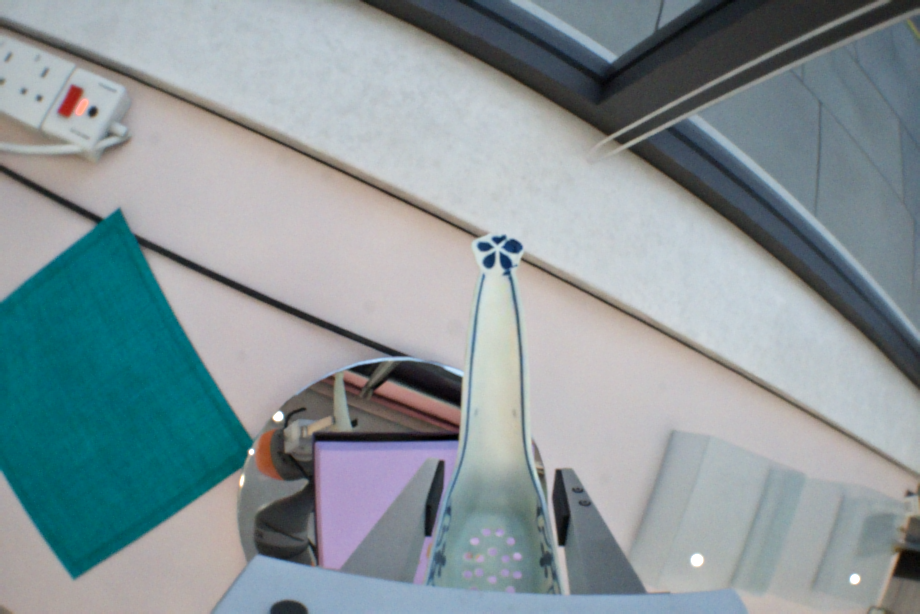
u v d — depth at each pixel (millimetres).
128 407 358
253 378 401
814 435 657
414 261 459
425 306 460
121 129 353
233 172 406
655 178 539
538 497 164
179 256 380
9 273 320
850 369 671
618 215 516
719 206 562
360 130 427
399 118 440
